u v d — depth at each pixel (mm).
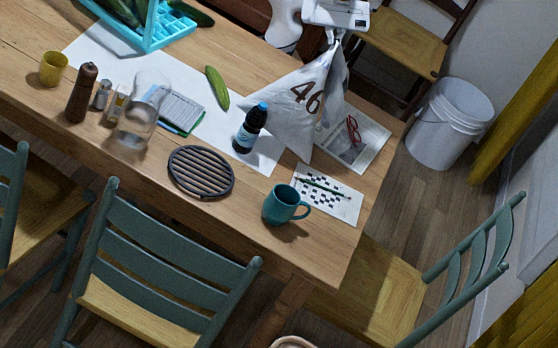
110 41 2357
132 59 2339
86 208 2306
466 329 3244
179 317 1958
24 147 1701
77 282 2023
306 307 2382
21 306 2507
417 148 3917
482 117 3915
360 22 2155
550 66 3533
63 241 2748
